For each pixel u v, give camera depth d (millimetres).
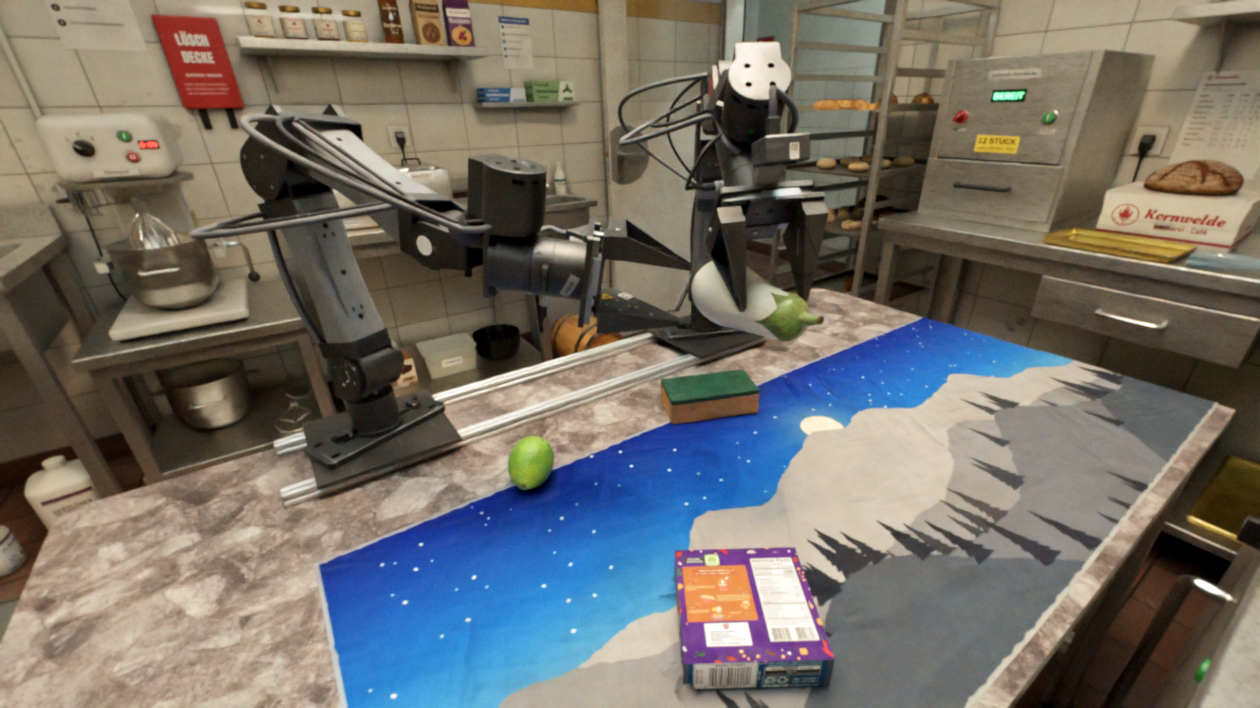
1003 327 2303
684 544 624
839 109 2096
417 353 2605
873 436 821
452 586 574
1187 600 1501
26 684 483
